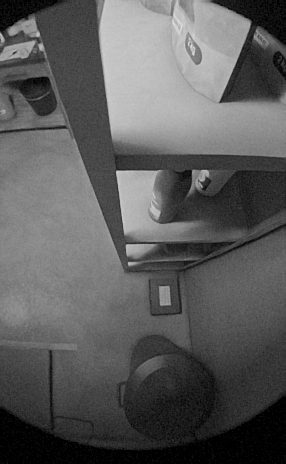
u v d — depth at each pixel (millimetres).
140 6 344
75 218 1615
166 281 1374
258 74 267
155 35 295
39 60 1144
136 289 1438
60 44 102
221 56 191
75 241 1551
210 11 161
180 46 248
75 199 1672
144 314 1382
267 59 245
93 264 1493
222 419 754
